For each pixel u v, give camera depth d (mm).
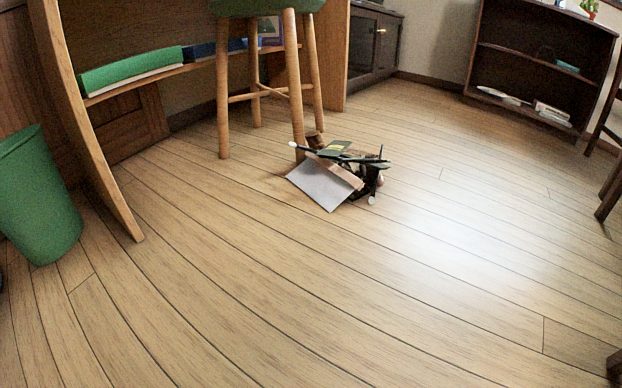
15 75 335
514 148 804
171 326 320
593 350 232
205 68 891
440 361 280
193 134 849
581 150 896
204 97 950
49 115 463
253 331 323
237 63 1010
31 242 334
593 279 336
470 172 645
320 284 384
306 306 355
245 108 1052
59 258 397
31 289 327
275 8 428
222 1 410
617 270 339
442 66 1418
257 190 574
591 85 758
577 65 855
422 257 420
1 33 251
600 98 856
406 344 304
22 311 286
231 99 611
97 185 449
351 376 275
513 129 983
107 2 416
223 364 284
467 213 509
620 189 396
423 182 600
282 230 476
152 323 320
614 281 319
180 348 295
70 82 240
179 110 878
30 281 341
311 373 280
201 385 260
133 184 608
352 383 268
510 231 461
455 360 277
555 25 821
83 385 226
